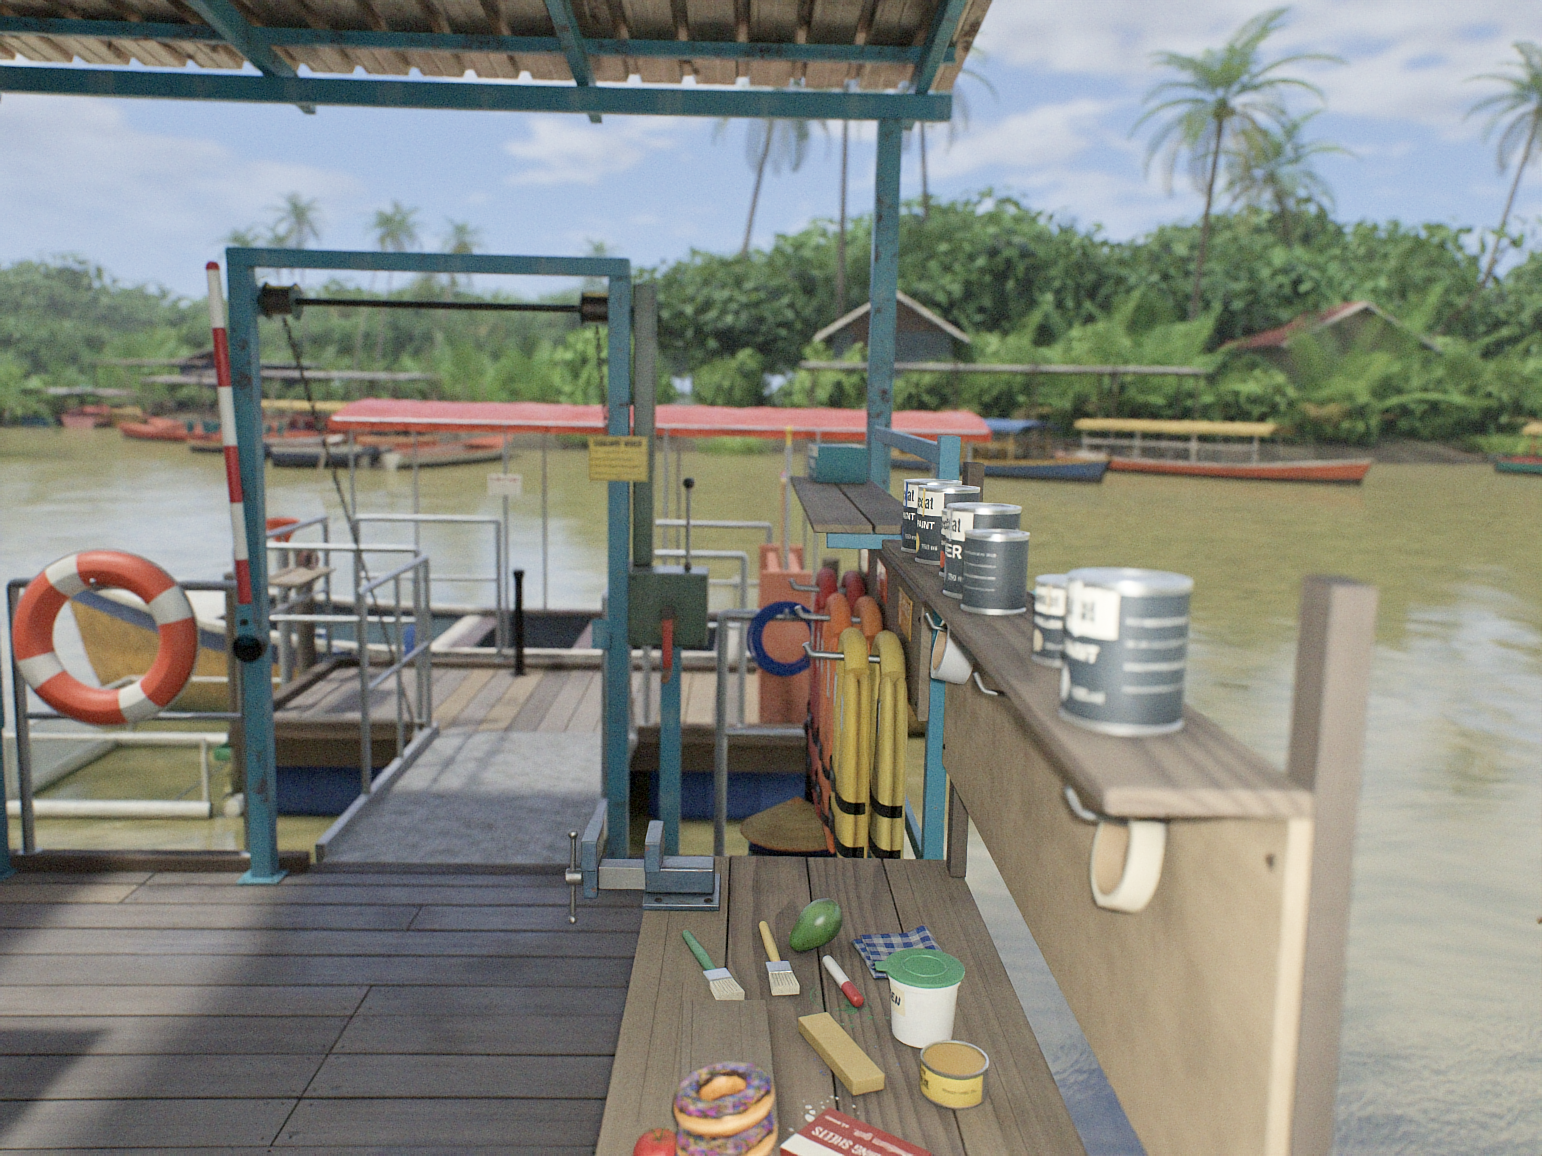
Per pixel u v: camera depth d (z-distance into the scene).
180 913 4.095
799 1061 1.646
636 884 2.149
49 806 6.344
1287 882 0.850
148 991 3.576
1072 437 43.852
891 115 4.030
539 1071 3.185
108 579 4.208
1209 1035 0.984
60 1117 2.980
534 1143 2.889
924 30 3.931
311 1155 2.836
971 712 2.008
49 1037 3.330
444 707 6.707
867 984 1.863
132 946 3.857
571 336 49.483
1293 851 0.846
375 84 4.000
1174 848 1.066
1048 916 1.492
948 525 1.613
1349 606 0.821
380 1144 2.881
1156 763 0.899
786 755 6.315
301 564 6.707
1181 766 0.893
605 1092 3.097
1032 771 1.583
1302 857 0.846
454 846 4.702
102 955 3.794
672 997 1.810
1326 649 0.829
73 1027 3.381
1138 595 0.959
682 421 7.772
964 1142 1.485
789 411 8.204
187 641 4.239
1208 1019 0.986
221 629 7.961
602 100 4.014
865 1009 1.784
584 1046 3.305
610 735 4.303
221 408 4.072
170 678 4.237
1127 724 0.974
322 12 3.841
